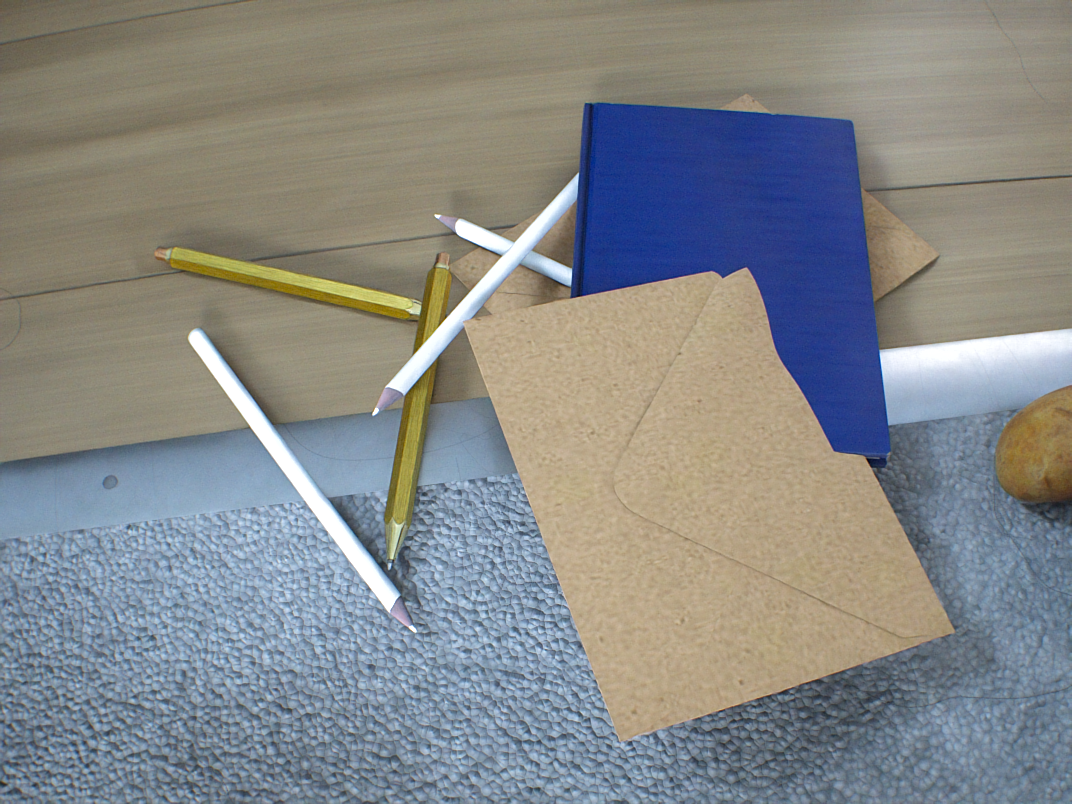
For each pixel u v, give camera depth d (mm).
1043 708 443
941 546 476
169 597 462
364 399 507
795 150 553
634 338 489
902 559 448
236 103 592
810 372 489
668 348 488
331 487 485
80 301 531
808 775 431
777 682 416
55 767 427
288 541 474
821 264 518
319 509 470
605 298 498
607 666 412
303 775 429
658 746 436
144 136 582
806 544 446
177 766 429
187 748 433
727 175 543
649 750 436
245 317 527
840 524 452
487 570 470
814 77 604
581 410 467
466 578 468
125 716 438
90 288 535
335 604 462
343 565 470
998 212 562
